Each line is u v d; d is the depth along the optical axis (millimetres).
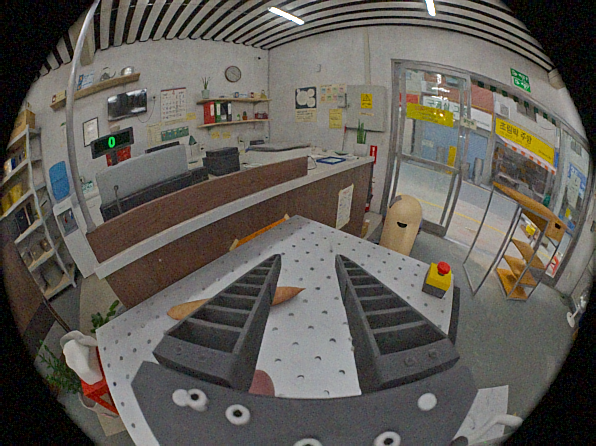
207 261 578
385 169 2254
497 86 780
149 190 459
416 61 1330
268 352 297
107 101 1021
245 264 522
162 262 445
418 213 1365
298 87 2516
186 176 552
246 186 612
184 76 1708
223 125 2553
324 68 2108
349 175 1212
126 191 407
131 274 365
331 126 2494
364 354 65
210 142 2501
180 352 50
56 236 841
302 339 325
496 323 778
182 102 1885
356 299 95
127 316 299
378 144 2177
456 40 782
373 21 1202
